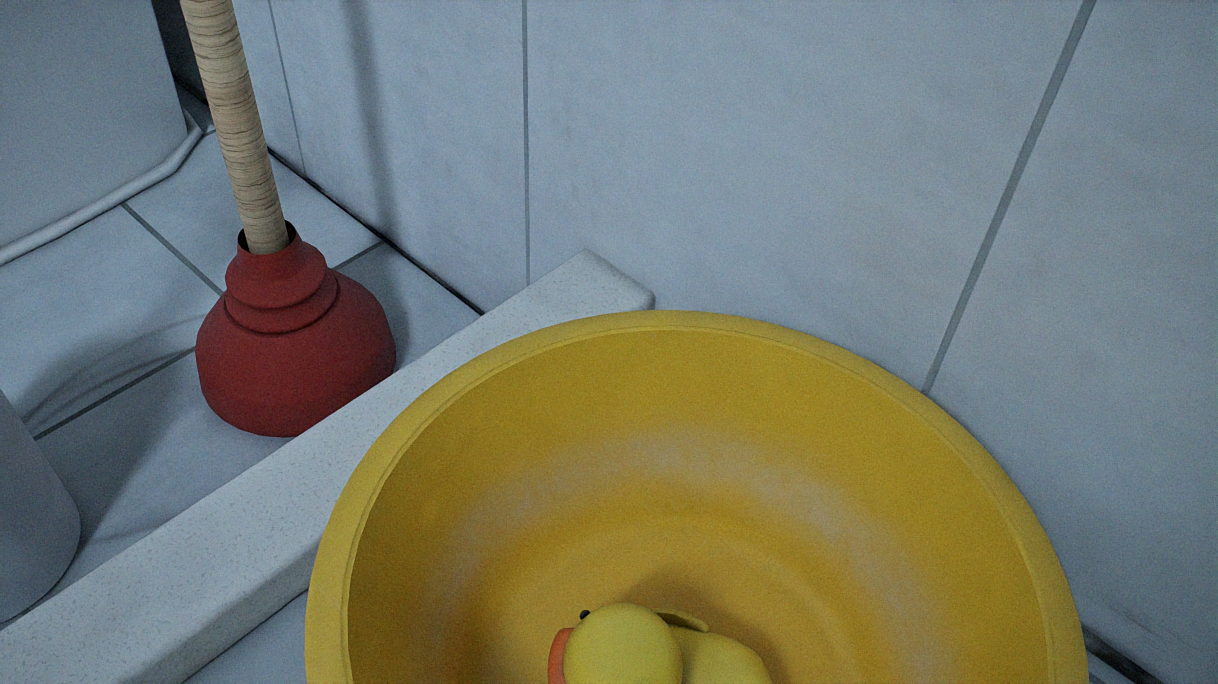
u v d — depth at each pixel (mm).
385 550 364
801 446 434
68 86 675
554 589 445
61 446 600
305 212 755
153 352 654
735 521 462
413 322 683
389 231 729
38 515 513
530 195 576
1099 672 434
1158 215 325
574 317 524
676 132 464
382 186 700
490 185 600
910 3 348
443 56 565
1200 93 297
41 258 709
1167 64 299
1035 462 414
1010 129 346
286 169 789
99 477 586
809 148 413
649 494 462
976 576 375
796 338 423
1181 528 380
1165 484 375
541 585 446
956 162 367
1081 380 378
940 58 350
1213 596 386
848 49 375
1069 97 325
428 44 570
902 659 404
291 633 430
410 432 380
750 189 449
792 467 439
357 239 737
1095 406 379
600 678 344
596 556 458
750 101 422
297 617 435
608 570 453
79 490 580
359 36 618
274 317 581
